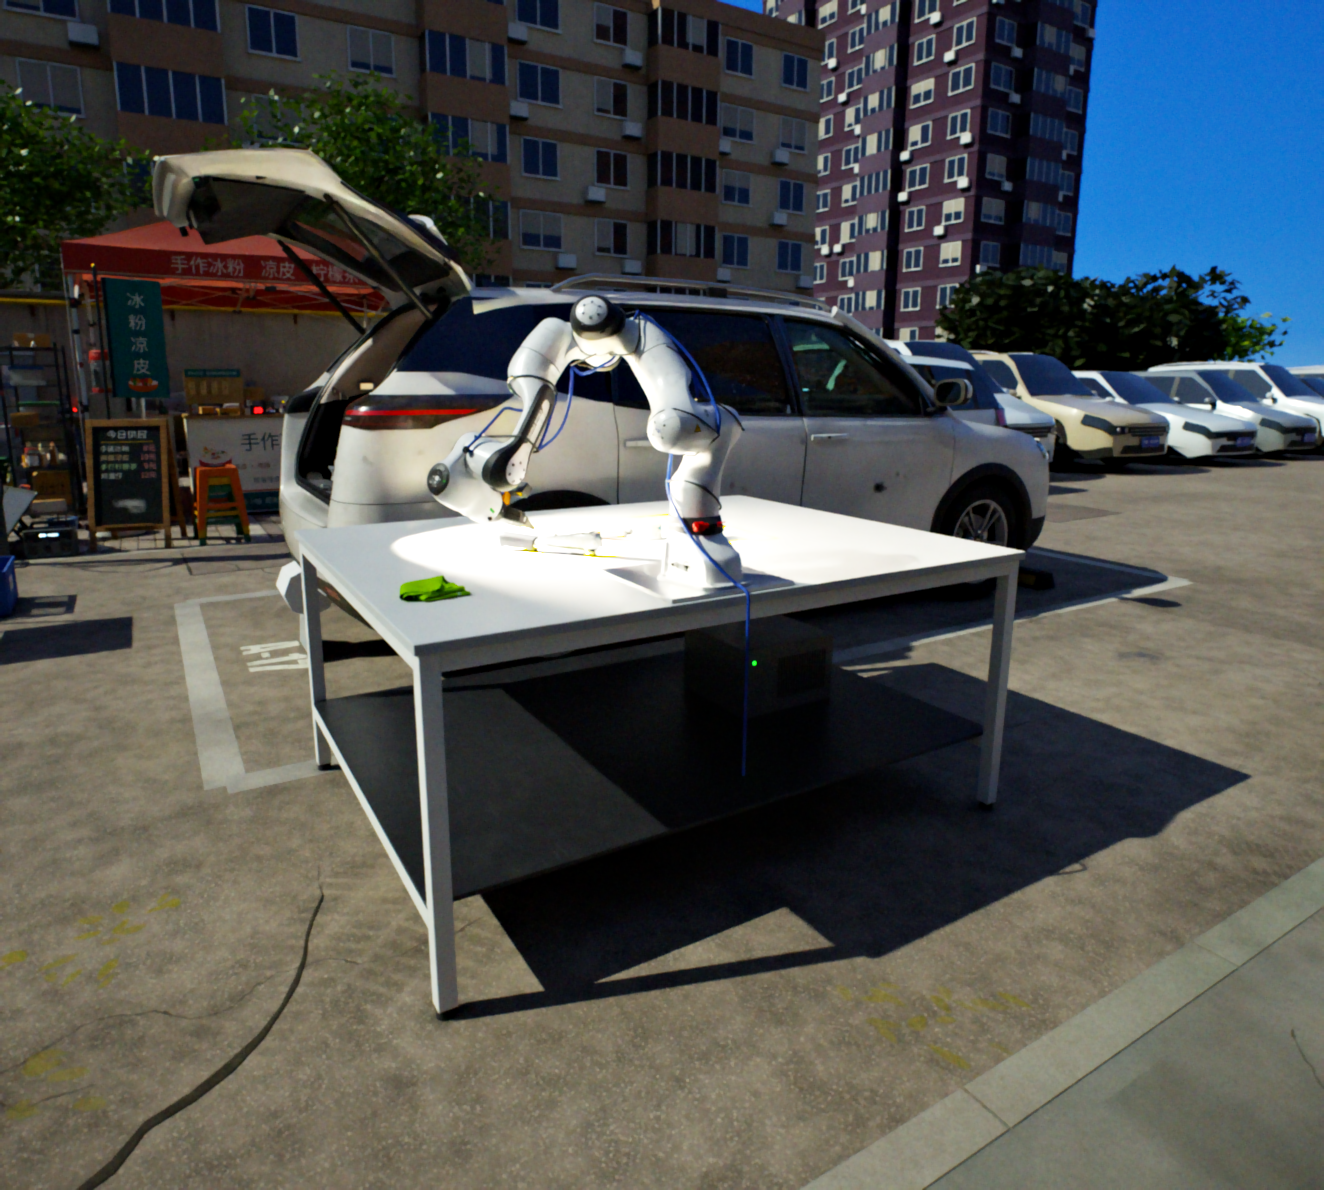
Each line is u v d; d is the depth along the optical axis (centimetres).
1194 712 318.0
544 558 215.5
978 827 234.7
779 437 386.7
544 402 186.9
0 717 304.6
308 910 195.5
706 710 256.4
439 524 265.1
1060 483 1058.5
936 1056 154.1
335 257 398.7
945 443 445.6
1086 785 259.5
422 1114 141.1
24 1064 150.1
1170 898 202.0
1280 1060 153.1
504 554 220.3
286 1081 147.4
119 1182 128.1
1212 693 337.8
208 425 732.1
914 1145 135.6
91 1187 127.0
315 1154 133.4
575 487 337.9
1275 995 169.6
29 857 215.5
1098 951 183.0
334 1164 131.7
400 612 164.8
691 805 198.8
